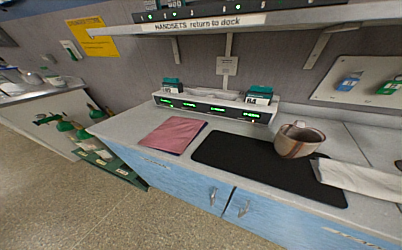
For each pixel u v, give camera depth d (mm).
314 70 432
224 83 580
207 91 571
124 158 631
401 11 173
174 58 601
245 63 499
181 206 948
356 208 241
